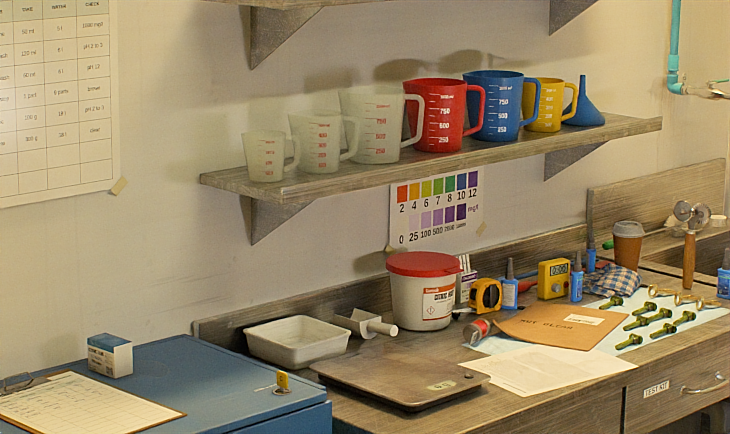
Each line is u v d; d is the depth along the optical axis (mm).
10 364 2612
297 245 3049
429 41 3220
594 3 3385
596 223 3709
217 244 2901
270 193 2690
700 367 3095
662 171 3902
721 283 3340
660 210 3898
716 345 3094
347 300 3141
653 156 3877
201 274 2885
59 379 2593
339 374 2758
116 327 2763
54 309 2660
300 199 2699
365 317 3090
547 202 3597
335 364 2812
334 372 2768
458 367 2802
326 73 3026
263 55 2846
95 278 2712
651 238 3872
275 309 3002
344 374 2758
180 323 2868
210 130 2842
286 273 3040
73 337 2698
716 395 3161
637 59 3759
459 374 2764
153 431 2379
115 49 2653
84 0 2590
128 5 2663
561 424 2782
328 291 3098
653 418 3001
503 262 3480
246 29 2862
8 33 2495
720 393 3171
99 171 2673
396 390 2678
